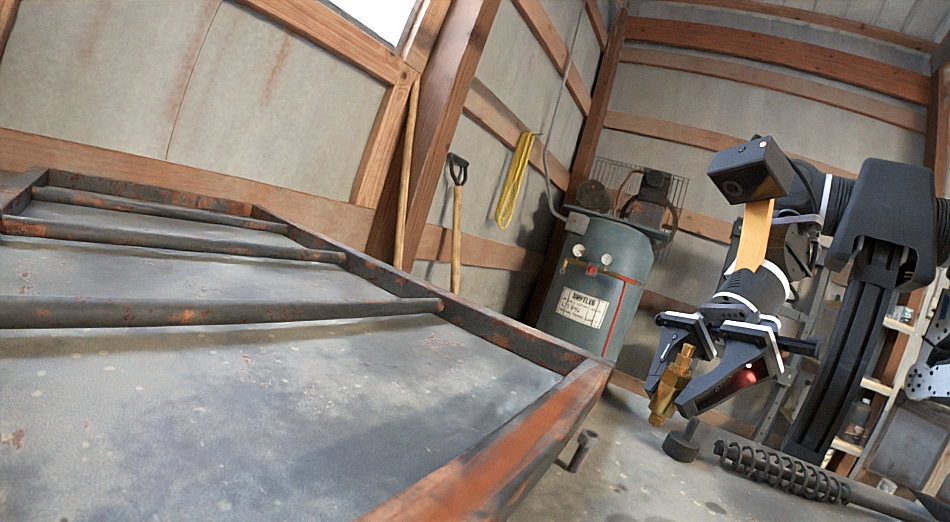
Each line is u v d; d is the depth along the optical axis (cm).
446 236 144.3
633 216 176.9
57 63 33.4
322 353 20.7
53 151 36.2
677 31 206.5
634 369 225.9
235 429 11.4
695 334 25.8
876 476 122.2
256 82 67.8
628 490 14.8
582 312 172.2
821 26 150.7
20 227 14.7
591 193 186.7
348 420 15.1
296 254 38.5
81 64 36.9
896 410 117.8
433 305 35.2
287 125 78.9
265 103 71.8
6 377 6.8
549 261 245.8
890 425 124.9
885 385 121.6
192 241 27.9
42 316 9.2
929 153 111.9
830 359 33.9
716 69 196.1
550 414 16.2
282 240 50.5
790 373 135.6
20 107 30.7
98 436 7.5
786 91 170.4
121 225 28.5
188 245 27.6
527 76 161.2
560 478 15.0
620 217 201.5
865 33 129.9
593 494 14.1
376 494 11.1
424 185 102.8
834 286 156.6
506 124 153.0
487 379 24.9
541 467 12.5
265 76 68.9
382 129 99.7
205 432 10.5
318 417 14.4
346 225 101.3
